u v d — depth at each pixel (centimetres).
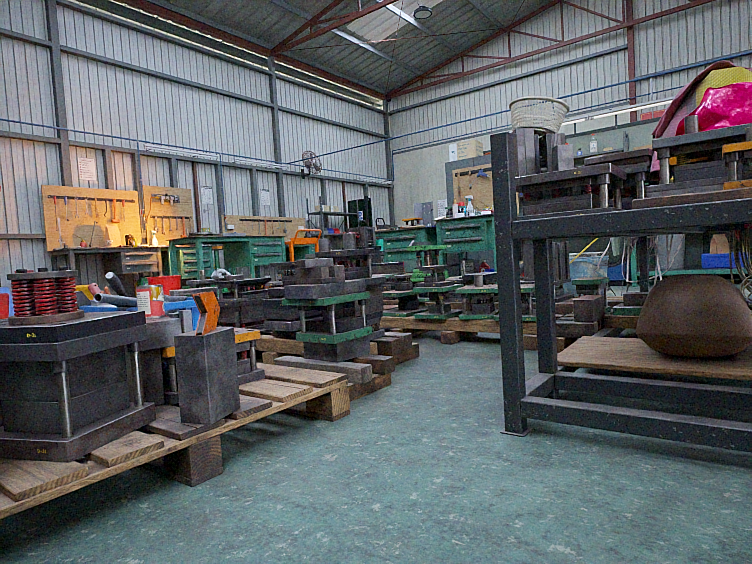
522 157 160.0
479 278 272.0
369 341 201.4
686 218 107.0
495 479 109.2
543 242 156.2
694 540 82.8
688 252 564.4
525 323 249.2
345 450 131.1
